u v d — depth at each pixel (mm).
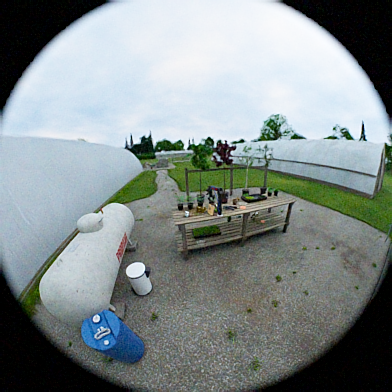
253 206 2347
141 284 1411
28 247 1229
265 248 2245
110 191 5589
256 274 1719
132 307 1275
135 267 1486
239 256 2144
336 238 2002
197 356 752
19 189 1381
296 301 1136
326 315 780
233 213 2138
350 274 1113
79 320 603
